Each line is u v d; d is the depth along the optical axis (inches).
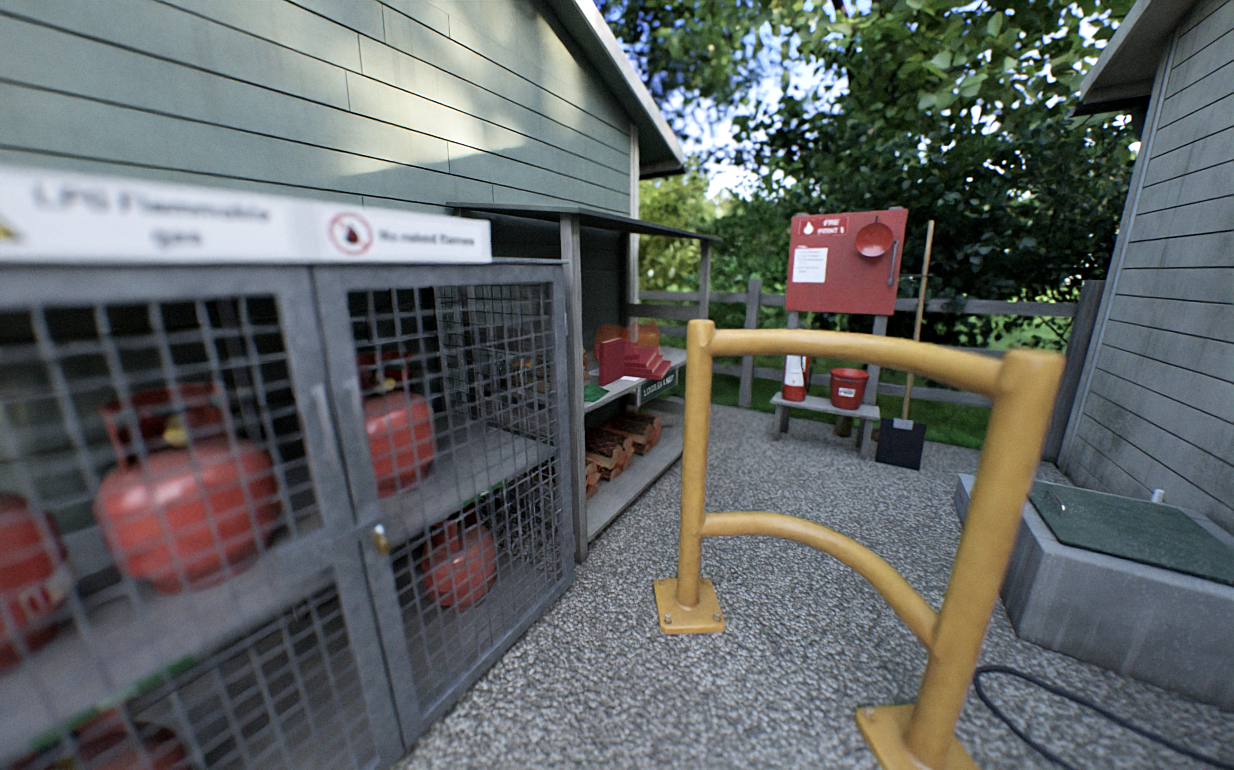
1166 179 66.67
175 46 37.08
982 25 131.34
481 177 69.73
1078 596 44.04
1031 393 25.86
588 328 102.73
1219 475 50.17
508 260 40.30
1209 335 54.55
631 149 109.79
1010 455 27.16
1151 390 64.84
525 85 75.39
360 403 28.33
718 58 183.22
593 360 92.63
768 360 200.99
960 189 102.39
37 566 22.59
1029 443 26.46
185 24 37.42
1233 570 39.77
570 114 87.17
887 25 123.31
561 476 52.90
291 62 44.99
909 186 104.99
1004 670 44.00
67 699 20.48
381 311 57.96
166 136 37.50
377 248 29.14
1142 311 69.06
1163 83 69.48
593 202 98.14
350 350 28.85
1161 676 41.03
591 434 90.70
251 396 44.66
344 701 41.49
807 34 120.36
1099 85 81.59
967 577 30.25
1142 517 49.37
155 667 21.78
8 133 30.03
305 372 26.53
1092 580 43.09
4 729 18.90
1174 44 67.48
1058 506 52.52
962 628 30.92
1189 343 57.86
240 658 46.11
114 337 36.32
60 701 20.36
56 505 18.26
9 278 16.26
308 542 27.78
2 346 31.07
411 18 56.04
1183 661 39.84
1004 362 27.34
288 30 44.38
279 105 44.70
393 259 30.28
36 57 30.63
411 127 58.07
